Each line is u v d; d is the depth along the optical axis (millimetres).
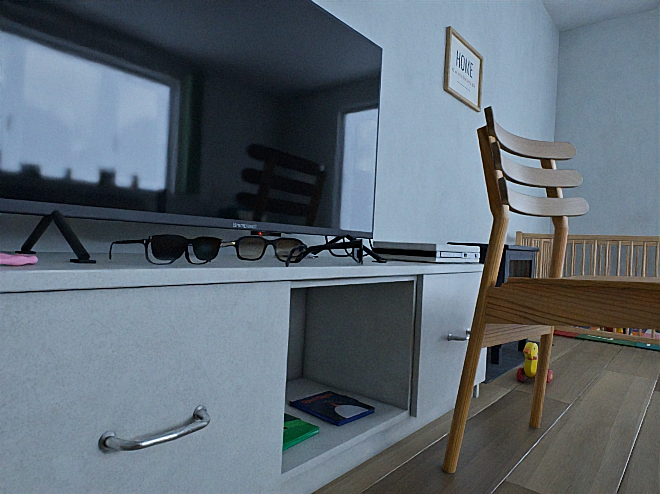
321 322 1327
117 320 536
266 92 974
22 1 623
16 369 458
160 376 582
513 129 2913
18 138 626
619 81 3419
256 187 963
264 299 717
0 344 447
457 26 2210
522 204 1072
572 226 3594
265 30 965
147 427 571
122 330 541
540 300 875
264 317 719
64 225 638
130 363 551
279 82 1003
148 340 568
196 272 604
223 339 658
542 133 3433
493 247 966
